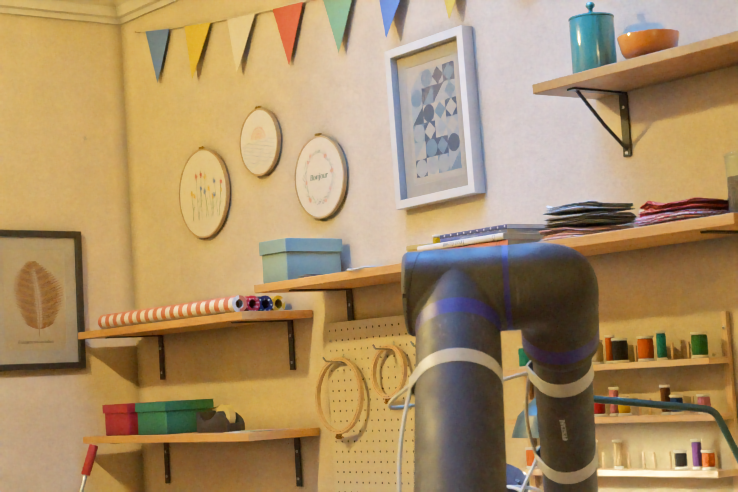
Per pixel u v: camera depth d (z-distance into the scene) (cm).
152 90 472.5
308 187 407.3
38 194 464.7
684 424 311.4
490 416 203.1
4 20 463.9
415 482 199.7
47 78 470.4
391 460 380.2
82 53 478.5
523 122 347.4
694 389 309.4
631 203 313.5
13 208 459.4
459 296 215.9
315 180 404.9
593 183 330.9
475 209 359.6
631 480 322.2
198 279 451.9
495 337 214.1
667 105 315.1
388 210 384.3
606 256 327.9
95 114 479.0
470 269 219.2
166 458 464.0
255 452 428.9
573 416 235.7
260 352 427.2
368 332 387.4
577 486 246.9
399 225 381.0
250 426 430.9
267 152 421.9
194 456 453.3
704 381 307.5
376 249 387.9
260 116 424.4
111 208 479.0
